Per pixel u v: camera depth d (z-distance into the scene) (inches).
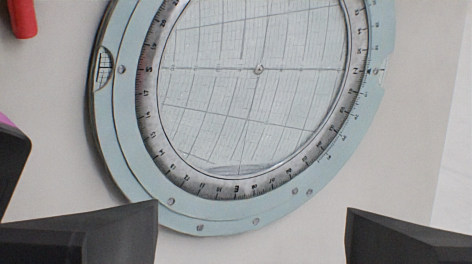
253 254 16.80
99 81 13.69
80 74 13.66
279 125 15.87
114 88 13.75
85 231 7.60
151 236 9.91
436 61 17.70
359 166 17.51
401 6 16.71
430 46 17.47
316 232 17.49
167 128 14.64
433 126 18.28
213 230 15.78
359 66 16.29
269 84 15.45
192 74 14.55
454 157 29.78
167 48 14.14
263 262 17.00
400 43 17.01
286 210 16.54
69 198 14.28
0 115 11.42
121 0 13.35
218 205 15.61
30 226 7.72
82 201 14.43
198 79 14.64
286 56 15.45
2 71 12.95
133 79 13.88
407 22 16.93
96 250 7.91
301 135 16.23
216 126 15.15
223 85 14.95
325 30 15.72
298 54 15.57
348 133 16.69
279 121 15.84
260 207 16.14
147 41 13.80
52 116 13.64
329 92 16.24
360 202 17.87
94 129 14.00
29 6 12.47
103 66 13.64
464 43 42.22
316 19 15.53
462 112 33.73
